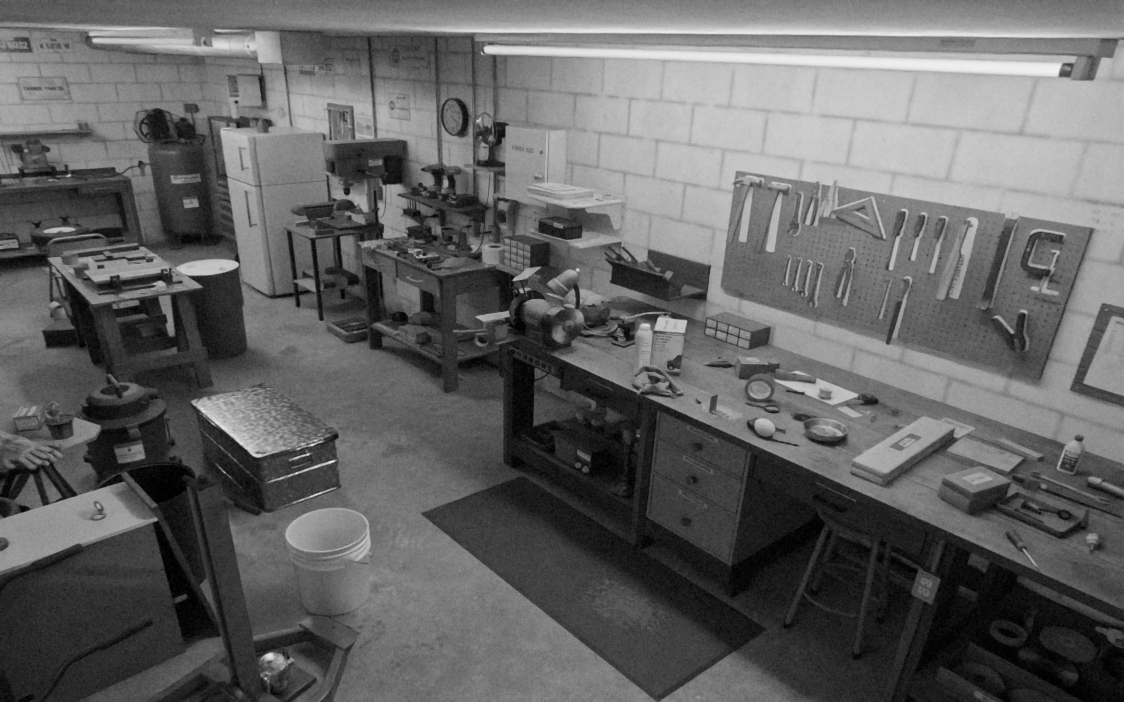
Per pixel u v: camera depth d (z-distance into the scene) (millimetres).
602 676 2769
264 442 3644
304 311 6428
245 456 3647
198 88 8150
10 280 7030
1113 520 2299
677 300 3997
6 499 3091
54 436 3142
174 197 7940
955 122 2744
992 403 2925
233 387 4980
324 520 3123
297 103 6703
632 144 3929
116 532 2469
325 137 6477
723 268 3683
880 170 3000
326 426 3816
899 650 2581
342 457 4181
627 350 3491
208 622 2960
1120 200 2439
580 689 2709
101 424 3633
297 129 6596
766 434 2708
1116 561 2107
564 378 3560
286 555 3366
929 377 3086
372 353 5597
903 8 1047
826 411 2955
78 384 4954
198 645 2845
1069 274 2585
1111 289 2526
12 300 6497
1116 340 2545
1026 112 2567
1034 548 2153
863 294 3175
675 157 3744
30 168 7247
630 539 3523
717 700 2680
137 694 2622
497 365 5446
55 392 4832
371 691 2670
